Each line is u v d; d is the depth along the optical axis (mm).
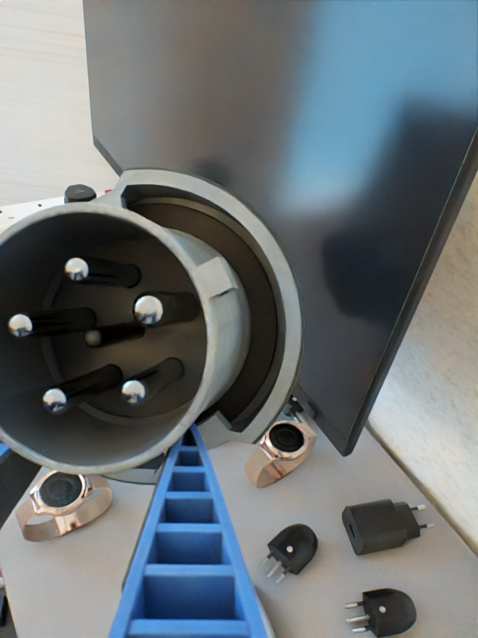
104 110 670
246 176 408
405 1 241
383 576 453
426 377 501
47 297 176
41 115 835
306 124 328
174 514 112
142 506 476
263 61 349
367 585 446
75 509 411
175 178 182
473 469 479
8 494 134
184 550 99
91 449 147
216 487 116
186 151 490
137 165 617
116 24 558
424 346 493
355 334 342
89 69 680
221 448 534
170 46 461
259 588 433
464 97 229
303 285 380
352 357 352
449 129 240
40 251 153
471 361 449
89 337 137
